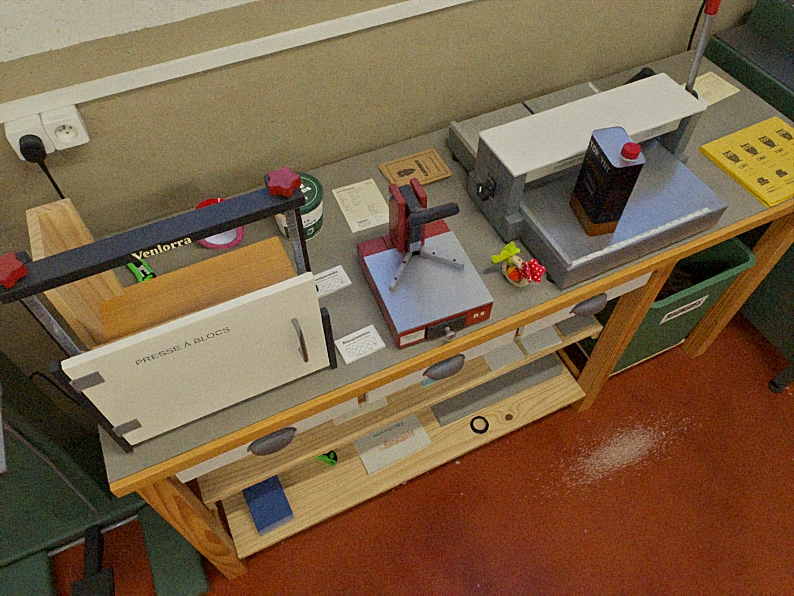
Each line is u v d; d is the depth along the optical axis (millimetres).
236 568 1697
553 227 1271
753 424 2029
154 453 1064
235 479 1462
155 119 1273
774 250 1696
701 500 1881
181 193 1443
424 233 1220
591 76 1771
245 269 1251
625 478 1923
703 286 1673
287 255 1331
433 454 1828
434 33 1419
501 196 1277
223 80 1275
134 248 773
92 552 1704
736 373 2143
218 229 805
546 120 1288
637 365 2164
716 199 1317
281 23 1237
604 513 1859
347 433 1530
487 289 1183
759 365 2162
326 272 1294
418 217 1022
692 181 1350
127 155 1307
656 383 2121
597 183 1172
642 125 1277
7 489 1842
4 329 1517
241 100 1328
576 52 1670
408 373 1187
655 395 2094
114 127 1247
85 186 1318
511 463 1954
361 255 1249
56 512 1730
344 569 1768
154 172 1368
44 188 1280
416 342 1180
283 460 1489
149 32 1137
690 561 1776
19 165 1219
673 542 1808
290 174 817
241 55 1237
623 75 1718
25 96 1126
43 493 1650
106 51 1129
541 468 1943
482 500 1884
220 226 803
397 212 1149
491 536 1821
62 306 966
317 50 1318
